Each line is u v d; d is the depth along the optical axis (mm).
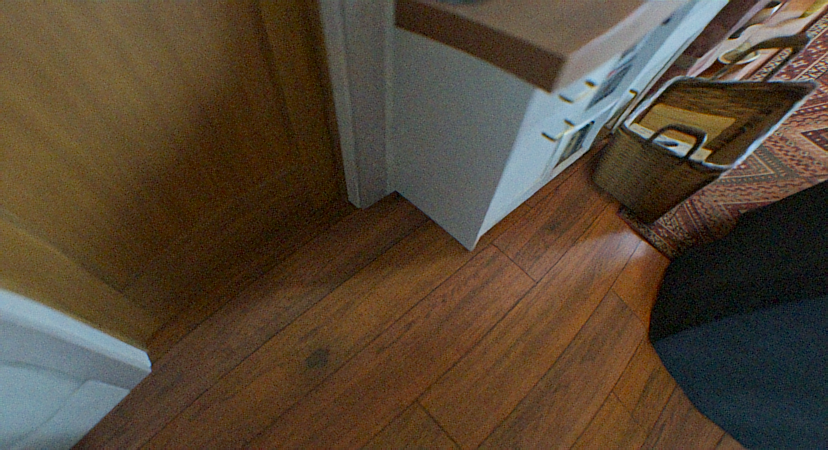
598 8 369
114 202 490
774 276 485
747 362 517
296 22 439
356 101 587
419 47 484
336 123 679
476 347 770
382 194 943
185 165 551
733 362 538
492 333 781
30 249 419
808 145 988
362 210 941
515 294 816
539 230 890
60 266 477
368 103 611
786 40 728
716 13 764
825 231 498
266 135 630
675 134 846
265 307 840
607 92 692
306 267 877
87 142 384
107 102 366
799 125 1032
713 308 556
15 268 422
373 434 711
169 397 763
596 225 895
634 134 727
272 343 802
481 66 425
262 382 767
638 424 665
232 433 725
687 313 632
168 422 740
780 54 1208
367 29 447
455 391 735
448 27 409
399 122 713
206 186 629
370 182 856
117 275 614
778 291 461
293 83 548
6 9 287
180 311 853
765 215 808
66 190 409
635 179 817
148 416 747
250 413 741
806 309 426
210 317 839
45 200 397
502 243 876
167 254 678
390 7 447
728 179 957
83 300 569
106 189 459
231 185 676
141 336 796
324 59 511
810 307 422
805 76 1134
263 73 498
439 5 398
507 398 721
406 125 702
